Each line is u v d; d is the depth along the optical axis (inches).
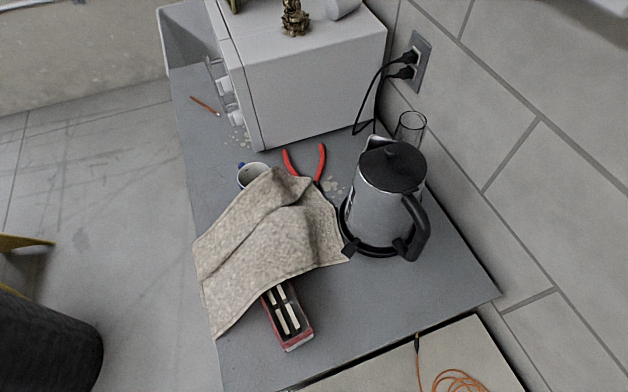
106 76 93.02
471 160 23.77
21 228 70.21
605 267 16.41
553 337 21.55
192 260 64.50
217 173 31.77
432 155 28.66
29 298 61.36
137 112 90.21
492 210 23.32
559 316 20.44
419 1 23.62
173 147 82.13
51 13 76.81
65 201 73.85
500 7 17.38
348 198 24.47
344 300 24.38
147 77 97.53
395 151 20.10
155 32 88.26
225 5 29.20
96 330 57.41
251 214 26.04
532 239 20.54
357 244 26.17
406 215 22.15
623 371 17.34
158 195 73.83
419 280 25.02
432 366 26.49
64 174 78.42
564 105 15.75
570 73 14.99
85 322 58.46
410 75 26.88
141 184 75.80
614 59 13.14
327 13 27.00
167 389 52.04
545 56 15.87
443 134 26.07
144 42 89.31
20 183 77.34
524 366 25.67
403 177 19.92
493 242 24.39
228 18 27.89
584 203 16.39
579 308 18.77
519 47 17.07
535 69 16.60
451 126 24.74
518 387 25.45
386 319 23.50
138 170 78.26
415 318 23.46
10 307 39.76
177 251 65.73
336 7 25.80
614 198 14.90
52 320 46.35
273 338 23.06
